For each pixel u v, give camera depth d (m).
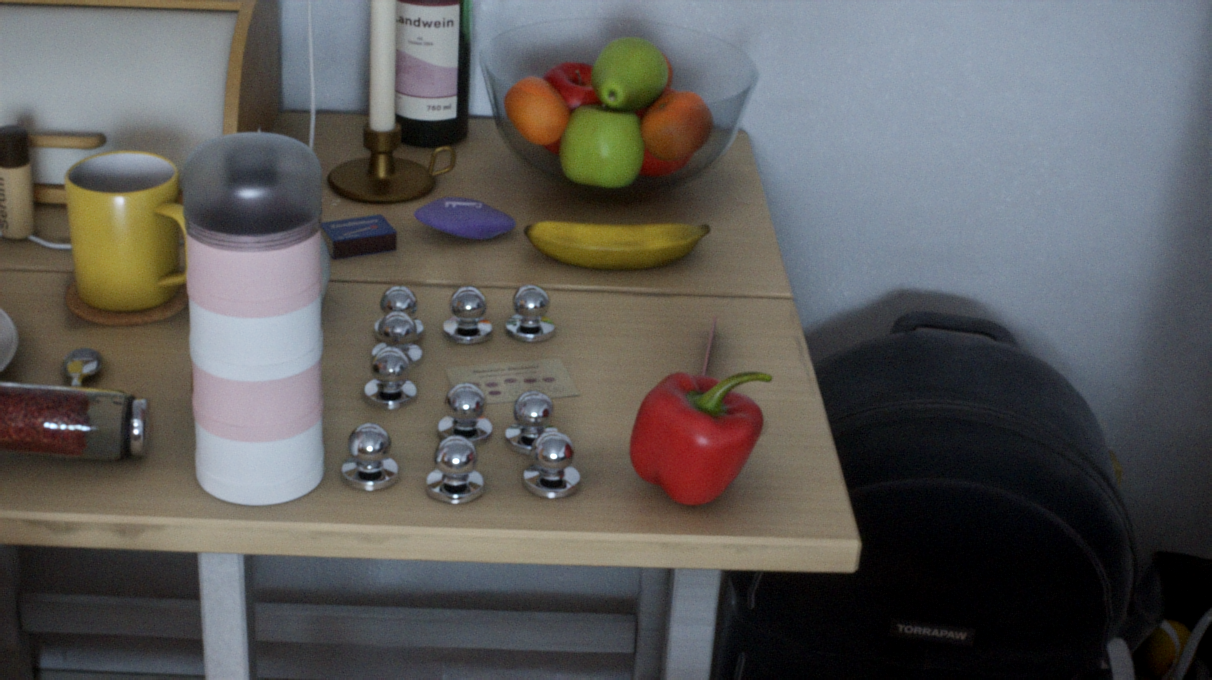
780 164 1.827
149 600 1.971
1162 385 1.958
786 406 1.316
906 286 1.893
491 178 1.644
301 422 1.152
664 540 1.163
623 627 1.993
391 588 2.043
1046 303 1.908
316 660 2.086
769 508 1.198
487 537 1.157
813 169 1.830
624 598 2.060
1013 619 1.641
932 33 1.769
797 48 1.772
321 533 1.152
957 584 1.628
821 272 1.883
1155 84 1.799
